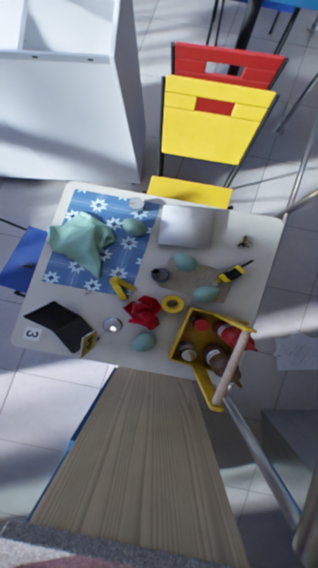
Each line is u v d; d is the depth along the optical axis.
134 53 0.814
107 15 0.753
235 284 0.571
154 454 0.634
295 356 1.291
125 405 0.853
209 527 0.463
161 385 1.092
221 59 0.561
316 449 0.960
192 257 0.526
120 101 0.715
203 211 0.559
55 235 0.569
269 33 1.397
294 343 1.294
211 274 0.570
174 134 0.689
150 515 0.463
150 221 0.578
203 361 0.552
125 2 0.639
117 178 1.227
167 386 1.094
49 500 0.453
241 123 0.617
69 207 0.580
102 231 0.550
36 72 0.630
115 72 0.618
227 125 0.630
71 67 0.611
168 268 0.570
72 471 0.529
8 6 0.605
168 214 0.558
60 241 0.564
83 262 0.562
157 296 0.568
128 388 0.994
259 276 0.572
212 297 0.513
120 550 0.387
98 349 0.561
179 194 0.883
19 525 0.394
